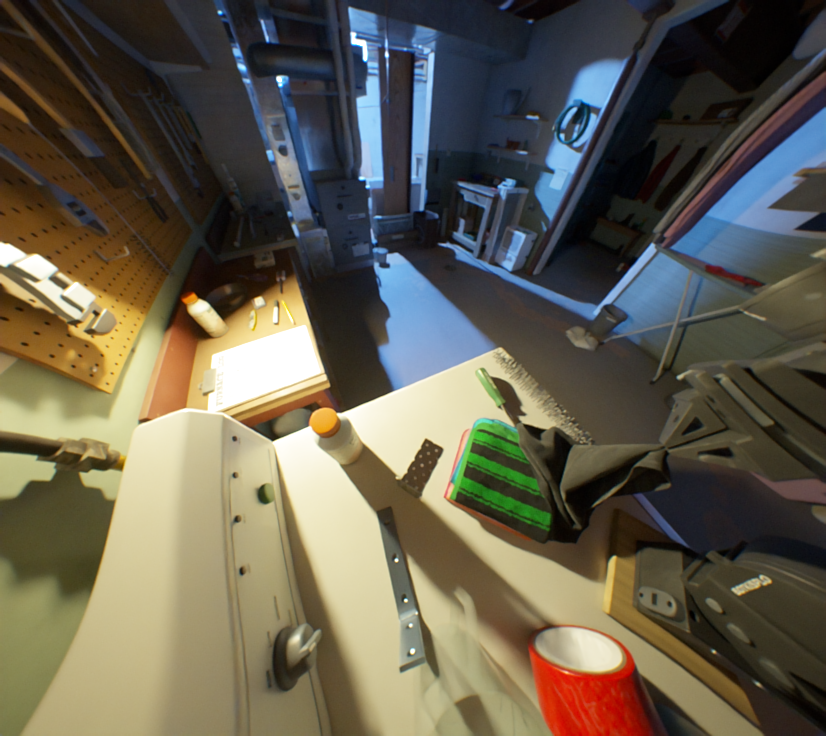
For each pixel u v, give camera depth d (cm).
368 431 38.6
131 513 15.4
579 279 270.7
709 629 17.1
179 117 82.9
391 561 26.7
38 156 28.7
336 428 25.2
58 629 17.5
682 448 14.8
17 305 21.4
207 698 10.9
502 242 258.1
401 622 22.3
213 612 13.7
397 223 285.9
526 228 242.9
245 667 13.1
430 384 45.5
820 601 12.1
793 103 63.6
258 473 27.7
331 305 210.4
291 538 28.1
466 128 245.1
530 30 157.4
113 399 31.0
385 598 24.6
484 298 227.6
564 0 139.6
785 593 13.0
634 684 13.9
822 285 10.3
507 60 181.2
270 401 48.0
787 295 11.2
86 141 33.4
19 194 25.1
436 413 41.3
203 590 14.2
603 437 131.9
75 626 18.2
